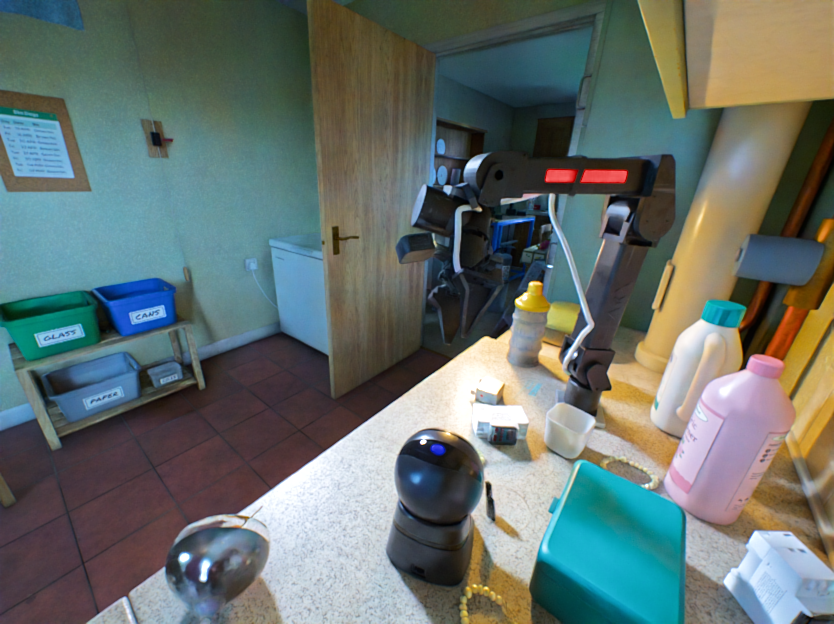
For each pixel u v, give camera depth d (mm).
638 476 517
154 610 342
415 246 446
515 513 454
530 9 1632
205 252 2340
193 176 2166
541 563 336
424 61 1924
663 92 988
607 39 1035
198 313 2410
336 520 437
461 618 343
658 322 880
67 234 1787
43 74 1585
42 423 1599
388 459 534
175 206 2132
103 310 1988
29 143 1602
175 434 1784
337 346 1979
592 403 623
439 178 4168
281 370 2396
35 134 1609
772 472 532
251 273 2641
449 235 489
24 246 1680
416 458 362
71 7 935
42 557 1203
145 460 1618
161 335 2261
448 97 3967
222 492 1468
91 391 1751
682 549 343
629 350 996
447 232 480
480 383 691
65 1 922
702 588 375
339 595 359
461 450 366
